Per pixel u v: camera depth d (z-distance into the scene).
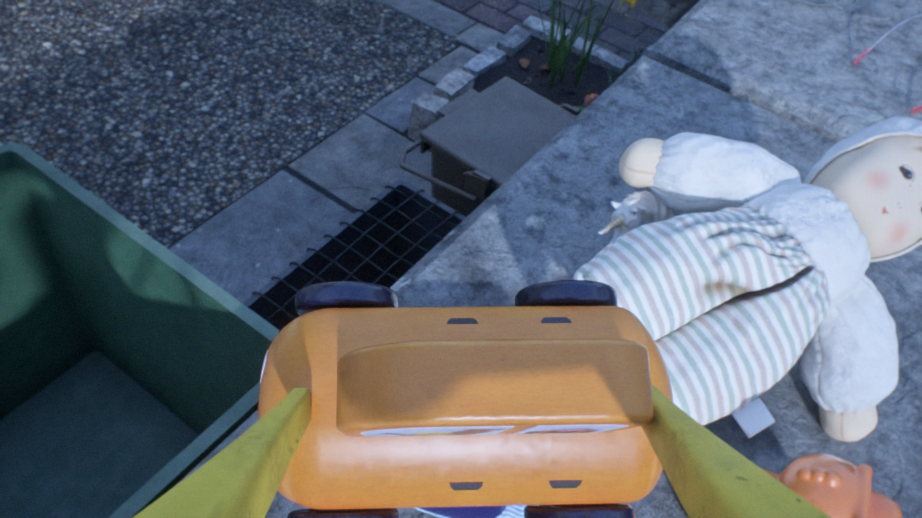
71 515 0.842
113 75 2.201
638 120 0.718
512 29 2.347
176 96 2.166
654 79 0.767
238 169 1.992
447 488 0.176
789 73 0.796
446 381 0.138
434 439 0.173
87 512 0.846
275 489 0.137
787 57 0.817
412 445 0.173
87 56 2.248
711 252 0.433
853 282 0.454
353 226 1.415
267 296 1.315
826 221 0.447
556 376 0.139
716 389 0.437
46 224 0.808
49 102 2.095
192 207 1.887
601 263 0.455
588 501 0.180
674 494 0.467
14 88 2.120
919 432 0.515
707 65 0.797
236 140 2.067
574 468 0.176
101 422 0.918
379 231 1.547
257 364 0.669
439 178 1.592
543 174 0.654
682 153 0.480
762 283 0.435
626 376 0.141
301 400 0.160
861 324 0.465
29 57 2.218
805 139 0.723
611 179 0.658
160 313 0.749
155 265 0.682
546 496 0.178
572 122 0.716
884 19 0.893
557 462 0.175
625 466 0.176
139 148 2.008
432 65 2.383
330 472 0.173
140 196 1.894
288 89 2.237
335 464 0.172
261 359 0.656
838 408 0.483
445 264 0.575
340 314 0.187
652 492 0.466
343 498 0.176
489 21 2.585
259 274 1.761
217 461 0.126
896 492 0.483
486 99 1.633
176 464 0.543
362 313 0.188
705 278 0.433
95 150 1.987
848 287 0.453
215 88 2.207
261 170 1.998
